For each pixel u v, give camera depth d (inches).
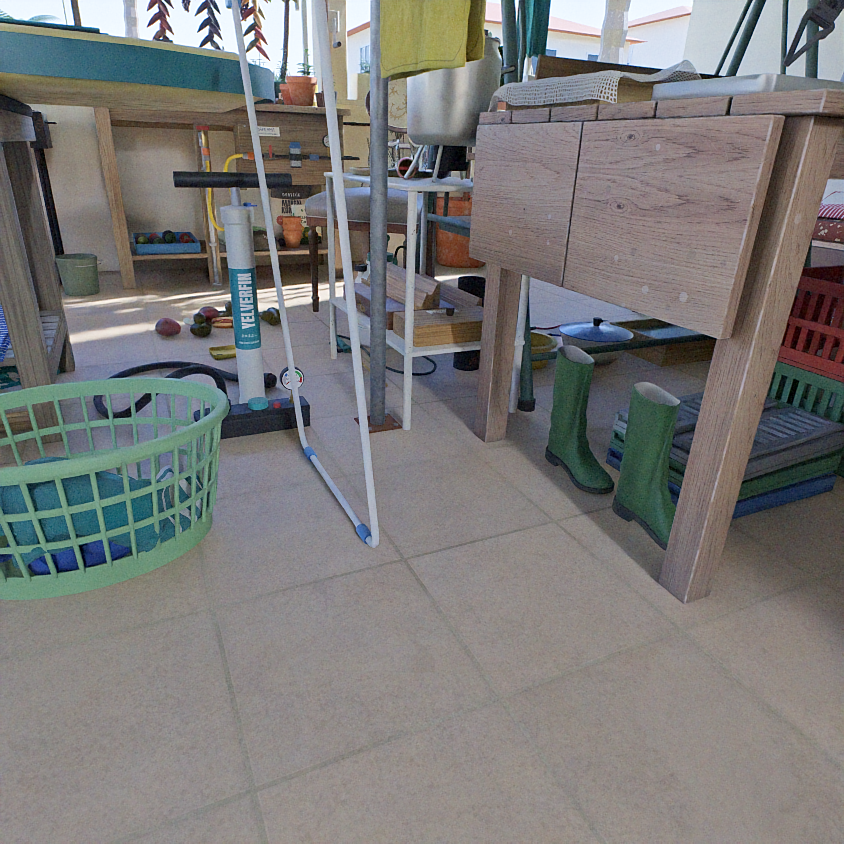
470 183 60.66
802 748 30.34
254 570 41.55
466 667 34.37
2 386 68.64
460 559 43.45
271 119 117.63
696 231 32.23
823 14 38.38
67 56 46.81
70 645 34.86
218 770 28.23
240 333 59.75
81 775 27.78
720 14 168.07
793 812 27.33
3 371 68.00
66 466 34.17
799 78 31.59
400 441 60.66
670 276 34.21
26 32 45.32
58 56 46.52
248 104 45.46
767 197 30.72
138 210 131.46
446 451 58.99
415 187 53.43
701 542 37.83
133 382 46.57
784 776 28.92
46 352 55.72
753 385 33.96
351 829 25.99
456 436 62.17
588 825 26.49
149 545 39.94
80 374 74.76
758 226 31.38
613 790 27.99
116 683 32.54
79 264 109.21
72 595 38.67
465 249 149.47
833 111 27.08
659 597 40.41
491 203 49.59
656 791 28.02
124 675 33.04
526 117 45.50
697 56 176.35
